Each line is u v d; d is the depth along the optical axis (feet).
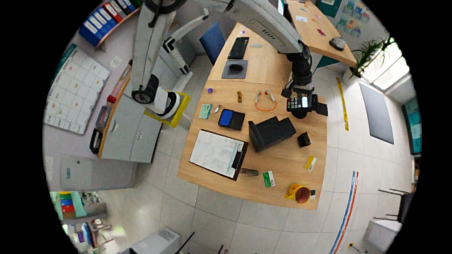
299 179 1.704
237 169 1.936
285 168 1.801
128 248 1.896
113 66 2.762
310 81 0.871
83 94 1.874
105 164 3.346
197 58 6.464
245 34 2.893
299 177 1.712
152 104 1.119
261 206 3.804
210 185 1.971
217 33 2.950
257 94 2.222
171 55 1.197
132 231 4.429
